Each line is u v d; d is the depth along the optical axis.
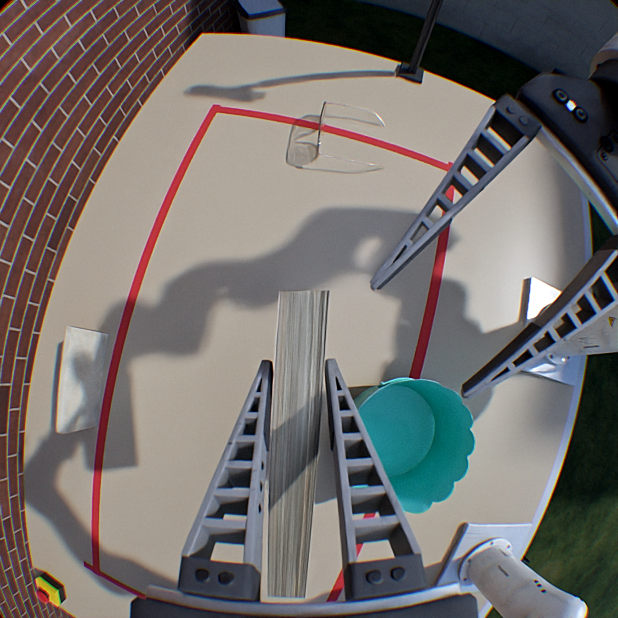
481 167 0.117
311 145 0.583
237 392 0.513
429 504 0.384
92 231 0.546
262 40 0.637
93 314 0.523
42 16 0.339
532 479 0.499
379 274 0.141
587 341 0.404
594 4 0.659
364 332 0.533
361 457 0.121
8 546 0.608
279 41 0.637
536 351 0.118
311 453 0.143
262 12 1.128
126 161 0.571
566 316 0.114
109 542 0.454
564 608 0.190
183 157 0.574
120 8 0.608
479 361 0.532
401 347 0.532
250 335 0.527
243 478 0.110
